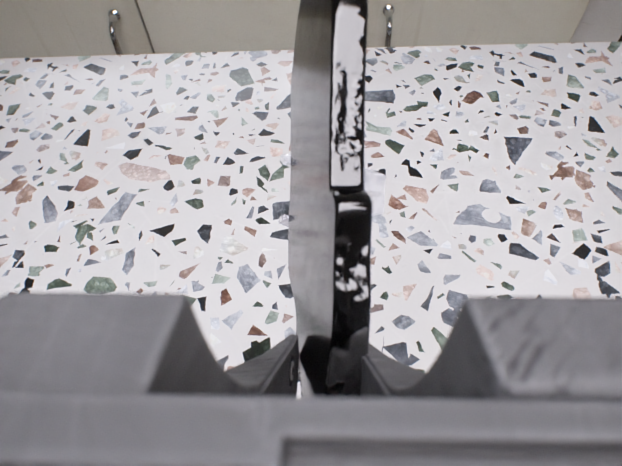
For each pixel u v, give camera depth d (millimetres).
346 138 121
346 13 120
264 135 660
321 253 127
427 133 656
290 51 771
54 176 623
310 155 145
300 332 156
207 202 593
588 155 626
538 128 657
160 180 616
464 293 513
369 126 666
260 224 571
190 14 881
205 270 536
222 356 478
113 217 582
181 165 630
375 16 884
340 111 121
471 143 643
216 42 931
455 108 684
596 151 630
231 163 630
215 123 676
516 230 559
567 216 569
